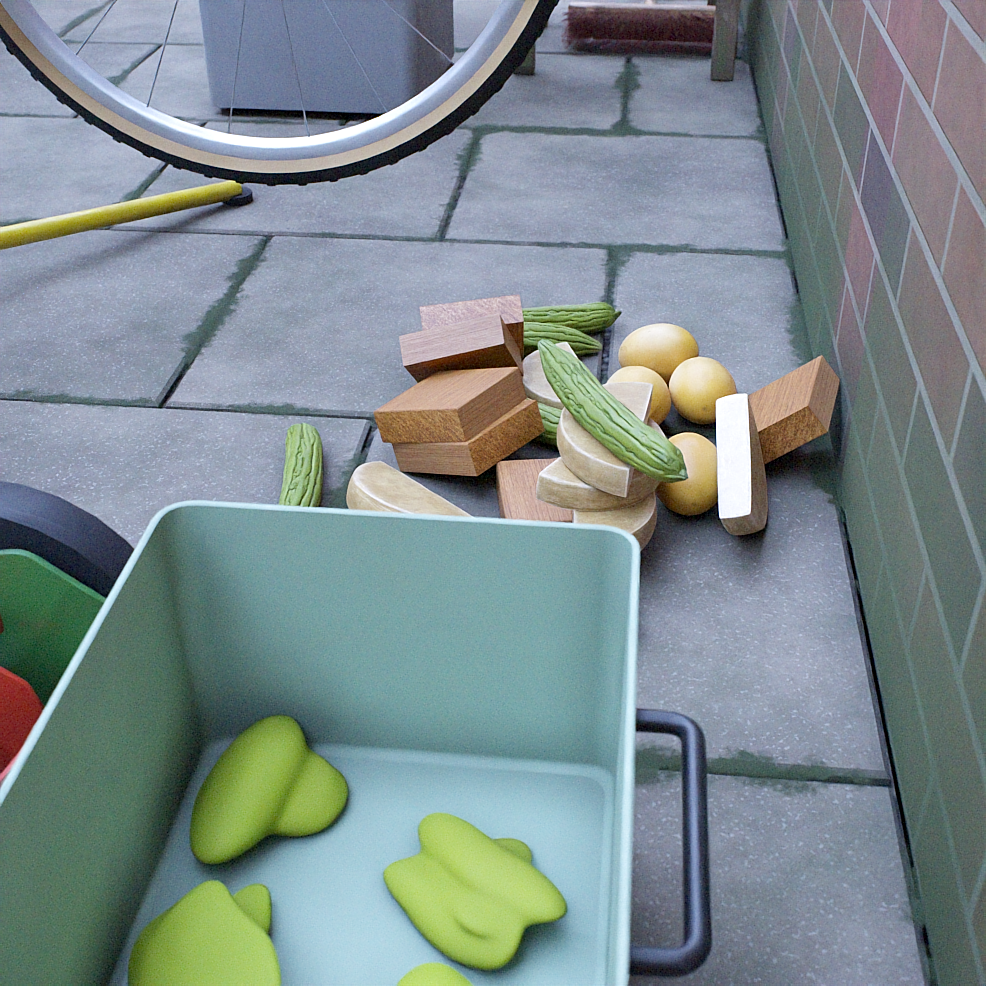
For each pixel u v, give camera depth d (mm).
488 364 1266
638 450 989
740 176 1864
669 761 904
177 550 741
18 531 781
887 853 836
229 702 814
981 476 731
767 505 1147
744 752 911
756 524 1082
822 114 1432
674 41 2393
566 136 2010
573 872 744
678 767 899
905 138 986
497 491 1174
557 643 757
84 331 1462
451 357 1233
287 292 1542
